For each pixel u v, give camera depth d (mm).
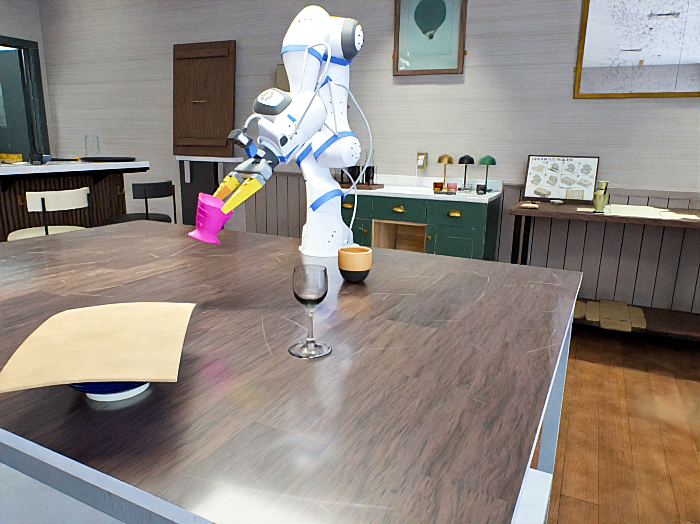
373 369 855
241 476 580
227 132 4437
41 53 5376
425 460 615
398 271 1491
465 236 3387
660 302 3427
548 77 3437
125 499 589
